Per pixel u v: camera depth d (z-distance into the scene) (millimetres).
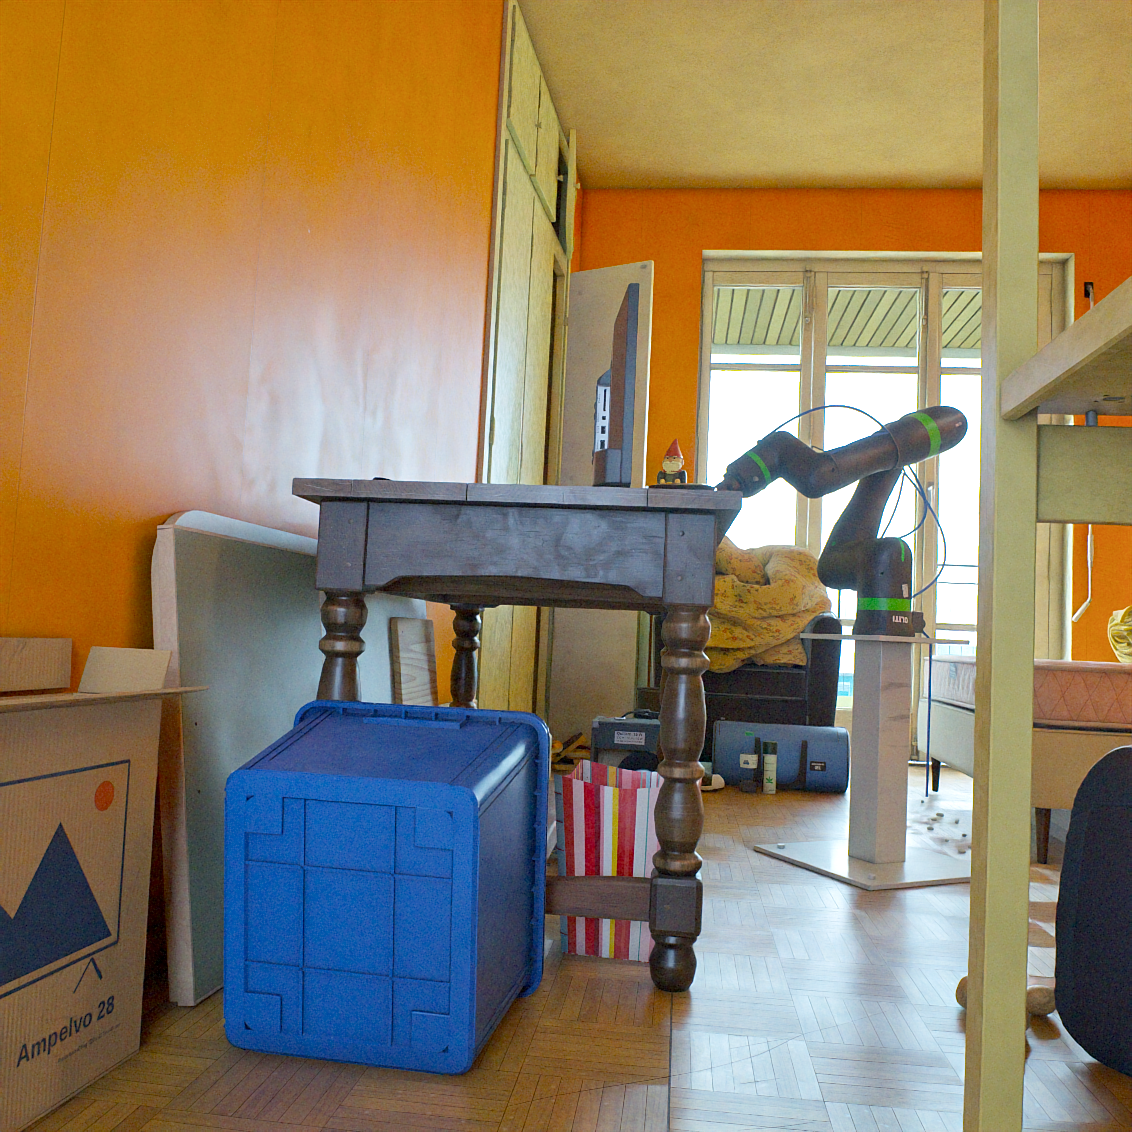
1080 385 716
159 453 1454
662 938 1510
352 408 2165
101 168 1297
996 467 783
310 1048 1205
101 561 1330
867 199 4806
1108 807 1308
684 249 4892
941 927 1927
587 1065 1233
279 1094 1114
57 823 1044
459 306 2932
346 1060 1198
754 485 2503
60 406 1238
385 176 2306
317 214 1953
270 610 1685
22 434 1173
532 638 4015
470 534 1584
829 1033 1369
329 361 2037
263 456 1772
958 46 3631
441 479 2819
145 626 1435
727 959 1677
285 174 1812
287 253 1833
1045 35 3533
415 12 2461
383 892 1187
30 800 1002
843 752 3642
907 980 1606
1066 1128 1112
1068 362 644
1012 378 757
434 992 1182
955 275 4849
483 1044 1225
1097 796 1329
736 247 4863
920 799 3611
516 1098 1135
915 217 4774
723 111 4176
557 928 1813
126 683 1248
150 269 1414
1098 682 2537
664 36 3670
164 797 1392
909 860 2481
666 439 4833
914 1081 1224
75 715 1068
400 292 2434
